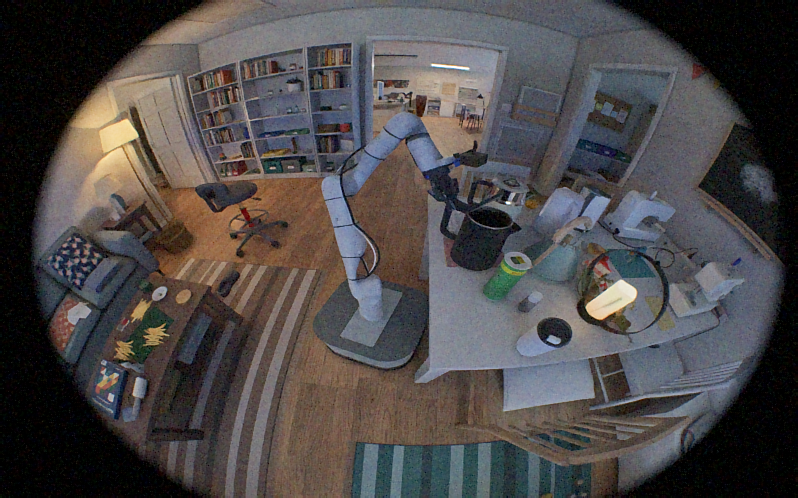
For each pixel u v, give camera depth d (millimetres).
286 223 1915
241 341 1089
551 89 1846
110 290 801
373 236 1893
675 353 648
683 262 807
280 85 1886
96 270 777
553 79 1730
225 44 1257
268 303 1321
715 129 475
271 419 766
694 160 709
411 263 1679
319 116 2249
